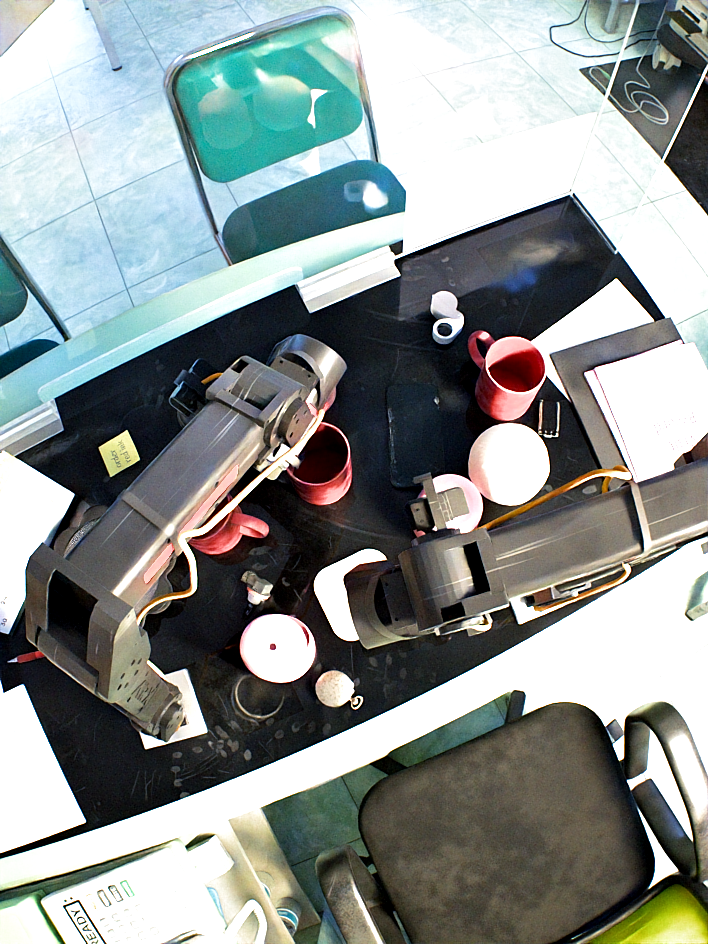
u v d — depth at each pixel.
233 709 0.836
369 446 0.927
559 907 0.993
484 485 0.837
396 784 1.089
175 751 0.823
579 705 1.120
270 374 0.578
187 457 0.520
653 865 1.010
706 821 0.845
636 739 1.054
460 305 0.982
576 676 1.529
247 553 0.893
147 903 0.749
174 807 0.808
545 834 1.040
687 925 0.795
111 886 0.748
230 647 0.860
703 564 0.864
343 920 0.843
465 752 1.100
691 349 0.925
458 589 0.478
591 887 1.000
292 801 1.479
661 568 0.866
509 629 0.849
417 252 1.011
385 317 0.981
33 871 0.781
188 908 0.754
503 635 0.847
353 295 0.994
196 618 0.872
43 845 0.786
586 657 1.540
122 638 0.446
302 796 1.482
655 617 1.555
